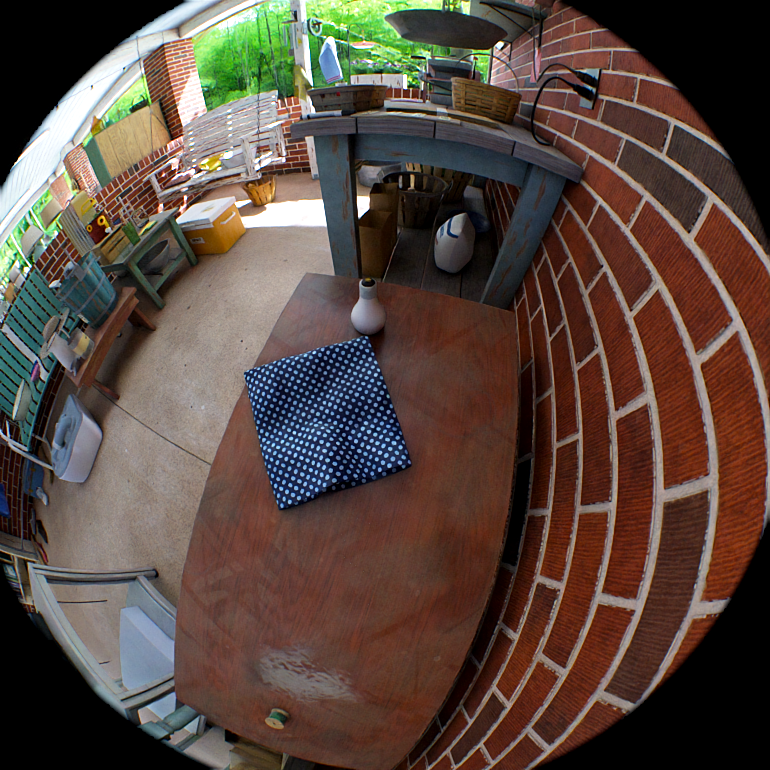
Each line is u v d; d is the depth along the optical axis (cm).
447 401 38.7
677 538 7.2
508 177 41.6
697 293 9.0
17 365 44.3
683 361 11.7
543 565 25.7
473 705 15.6
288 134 163.6
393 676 19.5
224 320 113.0
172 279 134.6
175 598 54.7
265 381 37.9
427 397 39.1
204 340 108.0
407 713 14.9
